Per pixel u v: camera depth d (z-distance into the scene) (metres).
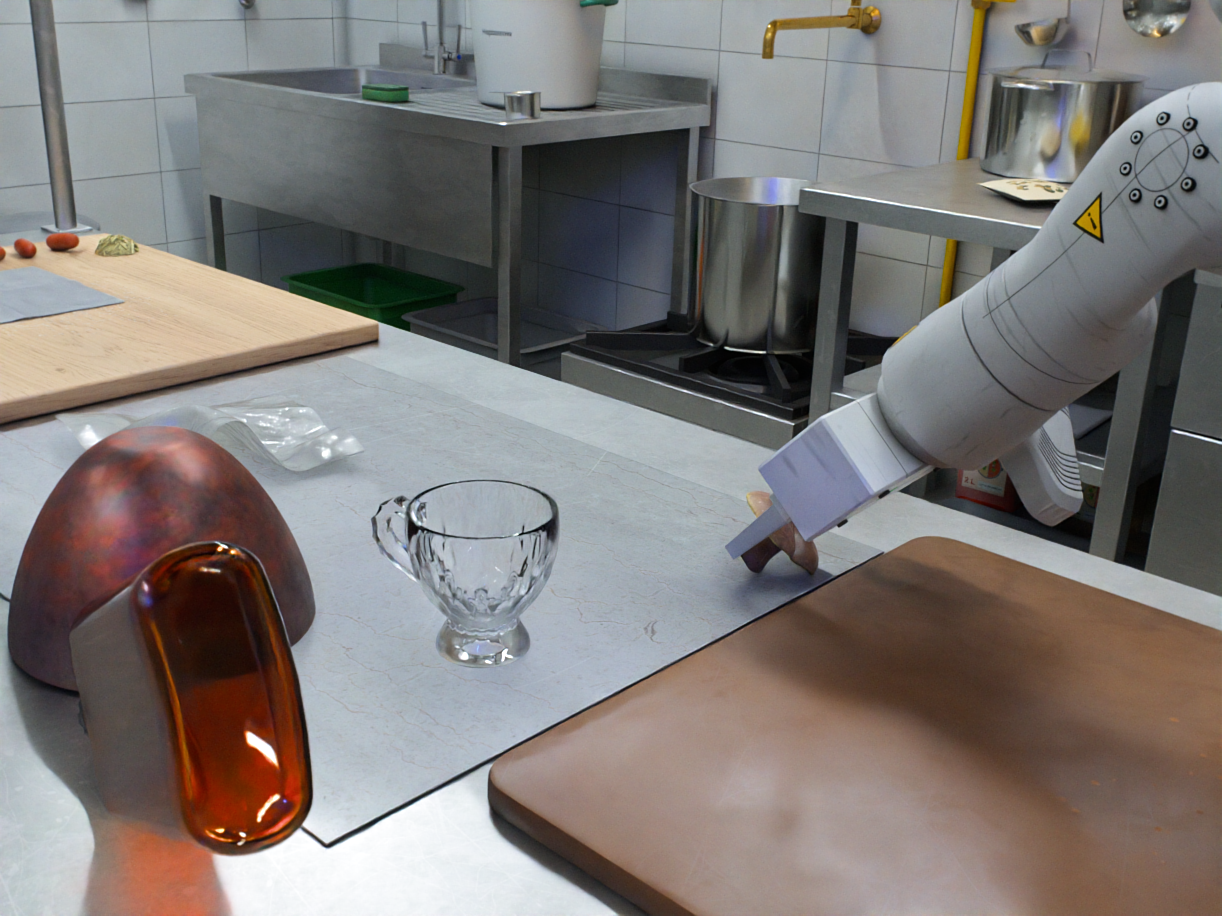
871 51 2.808
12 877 0.496
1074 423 2.110
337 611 0.697
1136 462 1.927
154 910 0.481
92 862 0.505
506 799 0.530
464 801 0.547
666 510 0.834
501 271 2.817
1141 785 0.546
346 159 3.078
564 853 0.511
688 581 0.741
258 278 4.034
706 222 2.605
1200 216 0.500
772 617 0.677
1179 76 2.389
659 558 0.768
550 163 3.555
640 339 2.765
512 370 1.108
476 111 2.907
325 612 0.695
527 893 0.495
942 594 0.706
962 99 2.690
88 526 0.615
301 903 0.487
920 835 0.511
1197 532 1.848
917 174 2.313
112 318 1.160
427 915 0.482
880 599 0.699
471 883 0.500
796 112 2.975
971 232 1.959
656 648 0.668
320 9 3.944
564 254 3.600
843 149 2.913
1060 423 0.667
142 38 3.577
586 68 2.961
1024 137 2.256
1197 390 1.801
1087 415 2.149
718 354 2.674
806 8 2.893
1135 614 0.690
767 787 0.538
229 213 3.905
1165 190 0.507
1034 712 0.597
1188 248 0.509
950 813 0.525
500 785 0.535
